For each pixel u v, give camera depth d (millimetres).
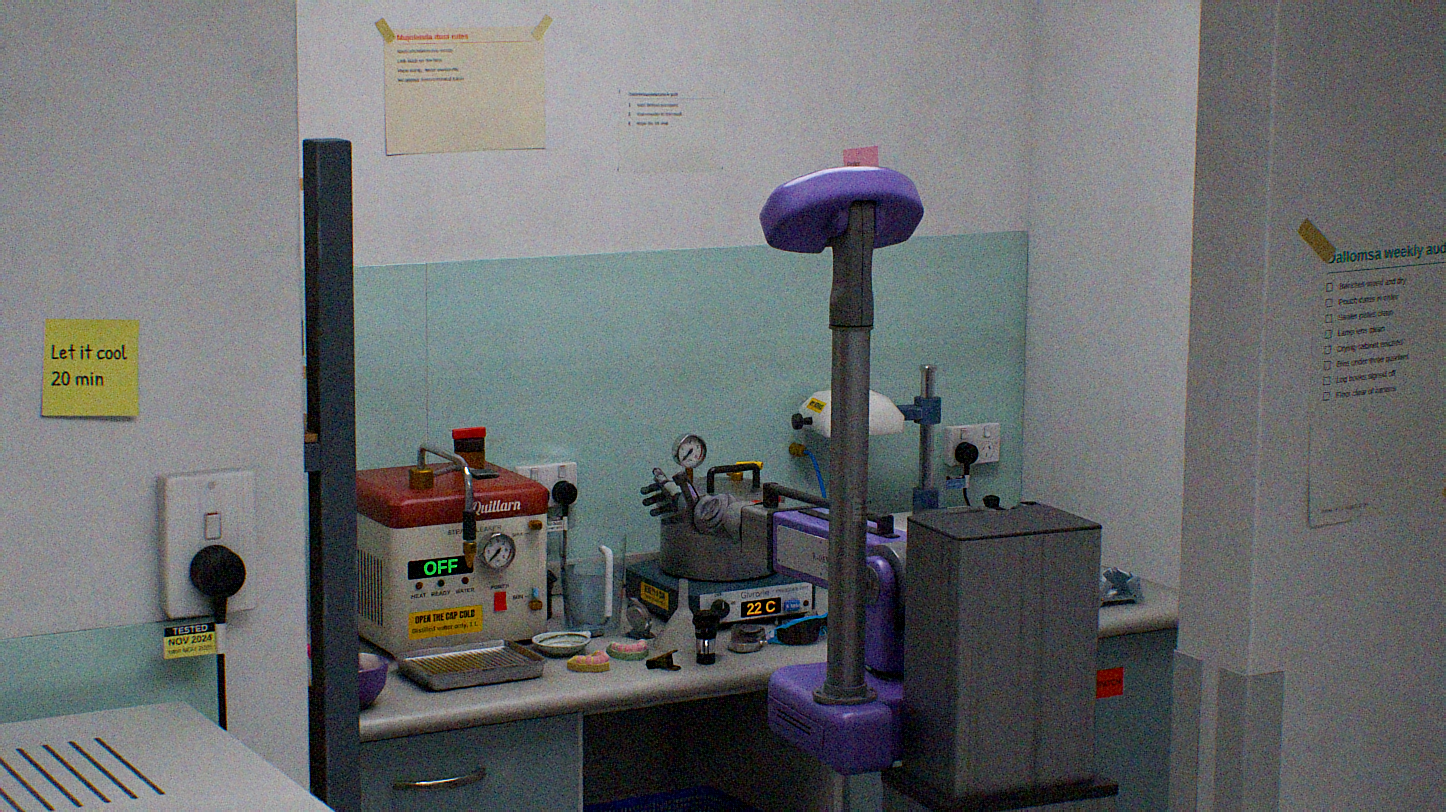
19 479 2208
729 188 5058
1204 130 2866
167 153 2227
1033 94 5343
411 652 4468
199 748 2111
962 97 5276
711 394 5098
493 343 4867
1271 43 2766
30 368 2199
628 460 5034
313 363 2501
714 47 5000
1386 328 2888
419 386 4811
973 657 3680
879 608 3912
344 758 2560
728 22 5006
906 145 5231
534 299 4893
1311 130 2801
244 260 2272
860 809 4674
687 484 4476
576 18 4858
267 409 2301
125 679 2270
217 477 2257
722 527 4420
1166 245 5024
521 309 4884
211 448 2282
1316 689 2918
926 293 5296
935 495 5174
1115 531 5221
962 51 5260
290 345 2303
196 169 2241
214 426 2281
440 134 4764
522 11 4806
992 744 3713
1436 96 2876
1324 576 2900
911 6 5190
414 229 4769
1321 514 2880
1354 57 2814
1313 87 2794
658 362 5034
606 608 4663
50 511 2224
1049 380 5368
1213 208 2863
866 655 3953
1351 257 2851
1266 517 2849
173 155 2230
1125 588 5011
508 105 4818
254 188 2267
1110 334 5189
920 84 5225
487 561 4548
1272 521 2854
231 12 2235
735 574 4763
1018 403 5440
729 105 5032
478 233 4828
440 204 4785
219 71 2238
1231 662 2892
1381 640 2953
